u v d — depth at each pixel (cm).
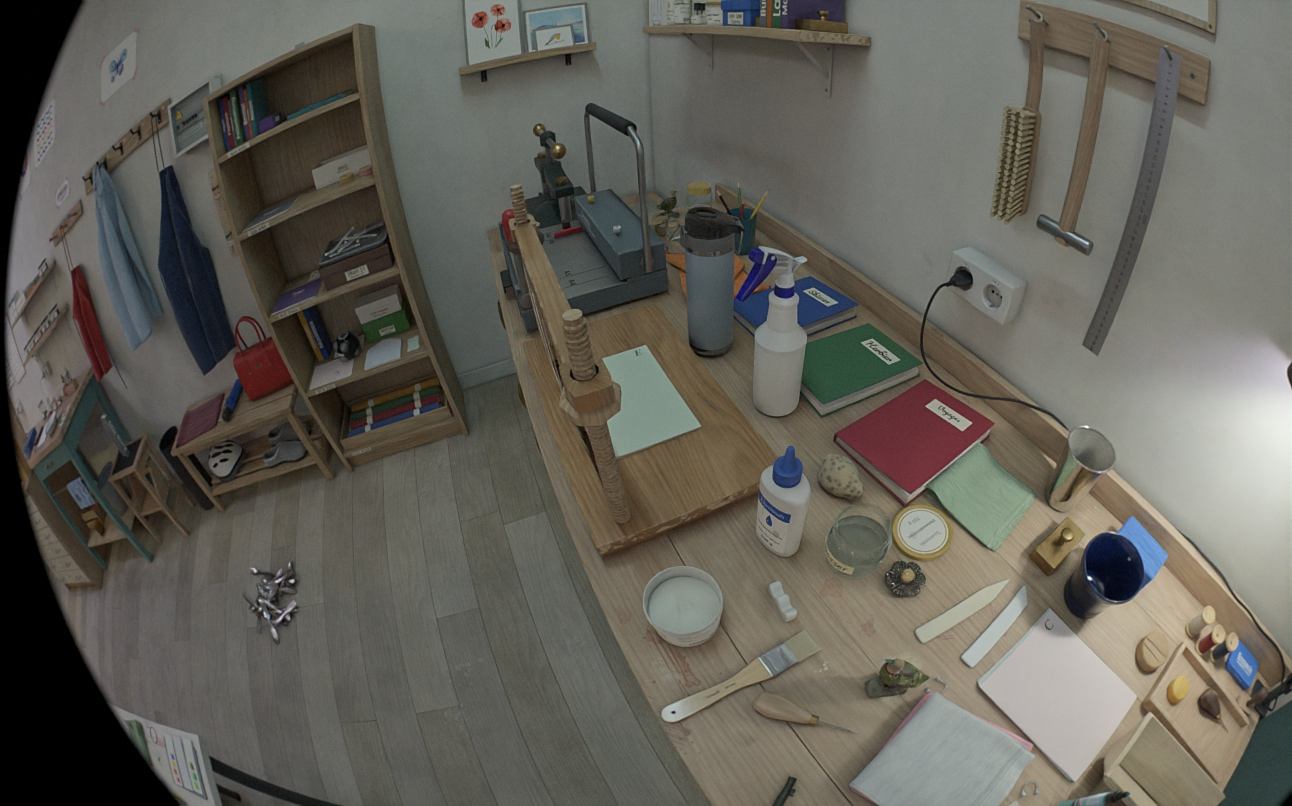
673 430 68.6
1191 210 39.6
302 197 114.8
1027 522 58.2
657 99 176.3
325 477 153.0
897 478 63.3
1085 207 55.1
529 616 123.2
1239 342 36.2
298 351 134.6
